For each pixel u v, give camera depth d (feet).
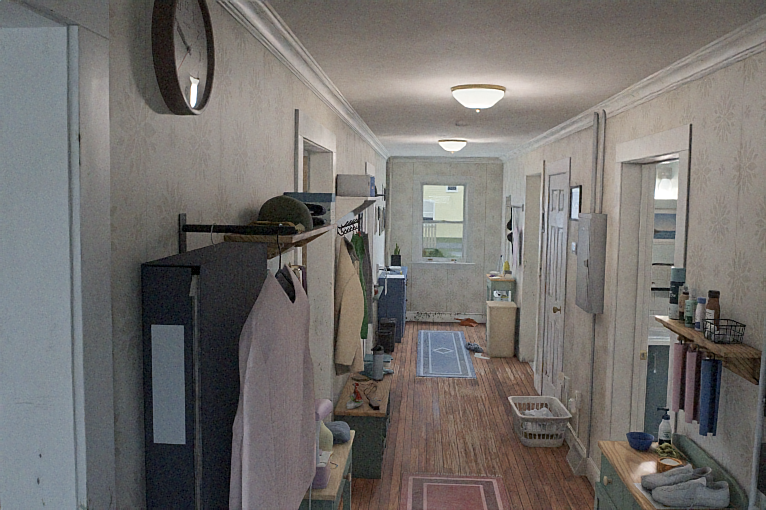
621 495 8.885
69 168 3.651
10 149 3.645
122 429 4.382
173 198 5.209
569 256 17.761
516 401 18.428
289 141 9.618
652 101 11.422
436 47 9.139
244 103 7.186
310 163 13.805
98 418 3.920
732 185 8.360
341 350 14.374
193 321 4.475
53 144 3.630
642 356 13.386
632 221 13.155
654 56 9.394
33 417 3.755
